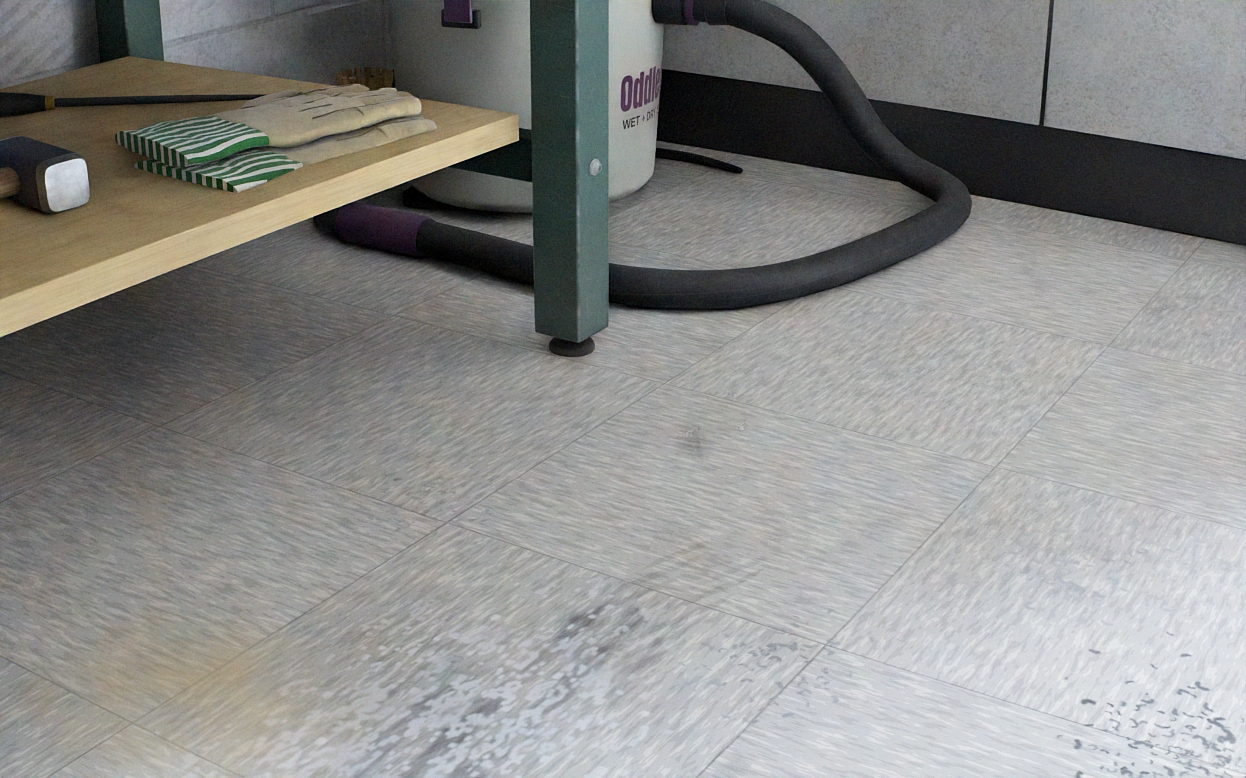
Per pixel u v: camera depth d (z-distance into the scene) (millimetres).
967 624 1045
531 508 1193
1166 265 1716
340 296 1606
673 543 1145
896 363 1454
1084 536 1155
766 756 914
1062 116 1849
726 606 1067
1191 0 1721
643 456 1275
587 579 1098
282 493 1211
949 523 1174
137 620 1040
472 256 1655
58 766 892
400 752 914
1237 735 926
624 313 1566
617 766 905
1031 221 1854
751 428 1324
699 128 2123
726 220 1842
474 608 1062
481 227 1813
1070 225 1842
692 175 2012
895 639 1029
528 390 1393
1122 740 924
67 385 1397
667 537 1154
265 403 1364
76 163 1124
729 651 1016
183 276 1661
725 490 1222
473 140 1344
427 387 1398
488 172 1446
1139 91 1788
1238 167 1757
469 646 1019
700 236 1787
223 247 1122
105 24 1643
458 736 930
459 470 1250
